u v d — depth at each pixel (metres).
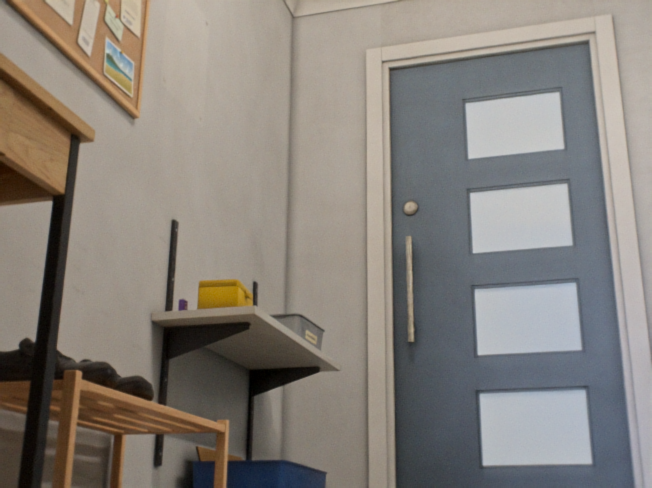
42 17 1.952
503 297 3.265
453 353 3.233
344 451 3.206
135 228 2.312
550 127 3.431
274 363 2.914
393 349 3.297
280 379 2.990
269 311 3.269
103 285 2.130
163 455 2.357
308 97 3.738
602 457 2.976
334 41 3.793
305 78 3.774
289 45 3.804
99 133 2.173
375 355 3.271
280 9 3.721
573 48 3.493
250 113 3.250
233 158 3.043
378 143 3.554
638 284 3.088
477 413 3.143
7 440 1.728
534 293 3.238
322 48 3.799
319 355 2.804
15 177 1.452
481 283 3.289
